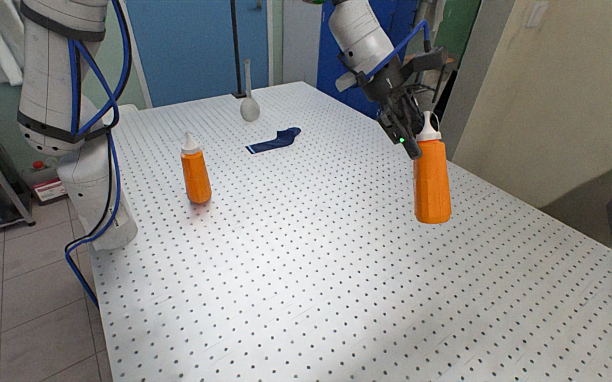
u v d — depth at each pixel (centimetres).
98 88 187.0
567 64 108.6
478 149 133.3
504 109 126.7
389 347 54.9
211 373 50.3
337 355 53.4
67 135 50.6
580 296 65.0
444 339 56.5
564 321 60.4
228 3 203.7
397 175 97.4
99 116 52.2
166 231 74.4
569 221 123.8
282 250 71.3
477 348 55.4
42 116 48.5
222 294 61.7
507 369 52.8
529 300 63.7
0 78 156.2
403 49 252.5
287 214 81.0
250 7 213.0
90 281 147.9
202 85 222.2
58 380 114.6
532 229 80.6
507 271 69.4
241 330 56.1
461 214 84.0
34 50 43.1
